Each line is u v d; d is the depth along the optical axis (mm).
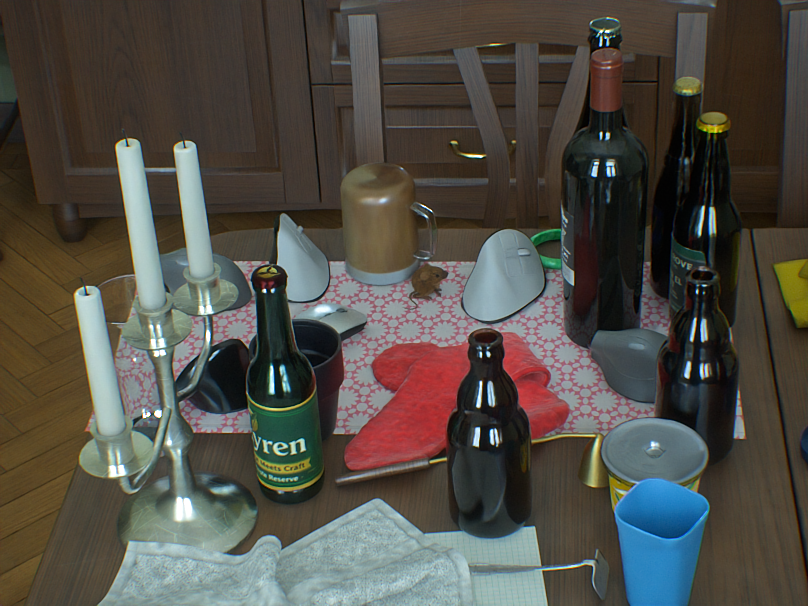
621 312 1635
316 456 1484
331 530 1461
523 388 1606
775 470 1503
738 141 3038
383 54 1946
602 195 1556
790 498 1471
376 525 1463
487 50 2983
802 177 1941
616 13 1896
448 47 1941
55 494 2691
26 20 3017
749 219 3270
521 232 1753
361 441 1558
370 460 1532
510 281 1721
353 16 1914
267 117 3096
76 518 1497
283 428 1446
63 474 2734
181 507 1458
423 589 1395
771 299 1724
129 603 1395
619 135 1553
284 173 3152
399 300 1756
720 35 2928
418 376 1622
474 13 1918
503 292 1714
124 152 1272
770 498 1472
